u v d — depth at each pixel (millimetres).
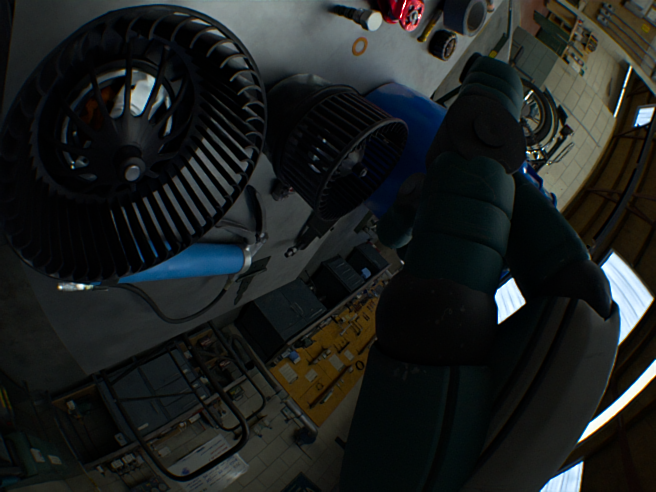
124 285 279
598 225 2842
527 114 1360
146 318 439
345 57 292
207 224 162
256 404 3071
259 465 2449
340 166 273
